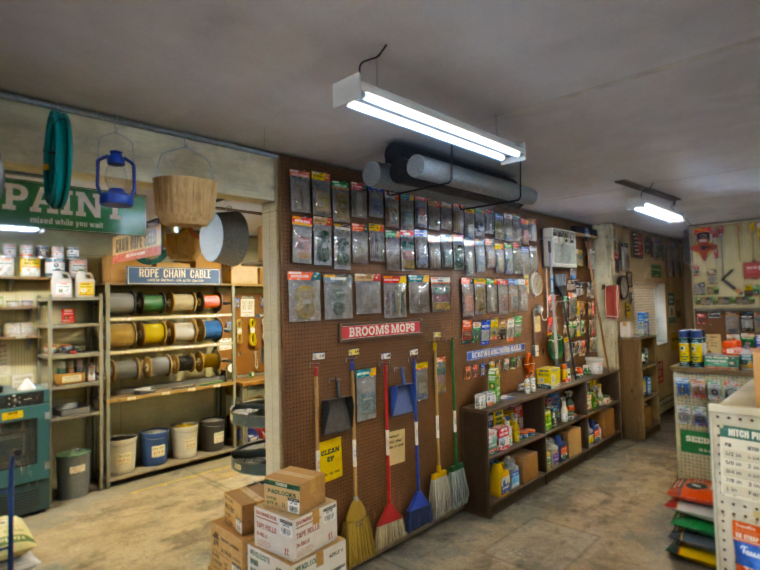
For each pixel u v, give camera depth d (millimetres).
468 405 4582
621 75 2234
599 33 1871
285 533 2479
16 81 2144
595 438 6020
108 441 5275
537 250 5710
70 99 2342
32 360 5208
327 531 2618
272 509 2581
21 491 4557
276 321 3207
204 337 6196
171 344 5962
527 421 5199
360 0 1629
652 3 1687
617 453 5999
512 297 5188
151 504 4804
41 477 4650
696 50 2021
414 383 3906
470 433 4441
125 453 5451
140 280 5570
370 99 1920
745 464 1349
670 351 8456
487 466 4320
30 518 4551
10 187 2502
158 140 2713
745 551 1300
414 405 3929
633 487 4926
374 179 3018
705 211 6006
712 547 3406
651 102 2556
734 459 1366
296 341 3270
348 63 2057
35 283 5258
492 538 3952
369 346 3740
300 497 2501
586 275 6664
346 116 2644
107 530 4266
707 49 2015
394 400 3761
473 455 4418
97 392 5639
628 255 7039
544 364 5703
